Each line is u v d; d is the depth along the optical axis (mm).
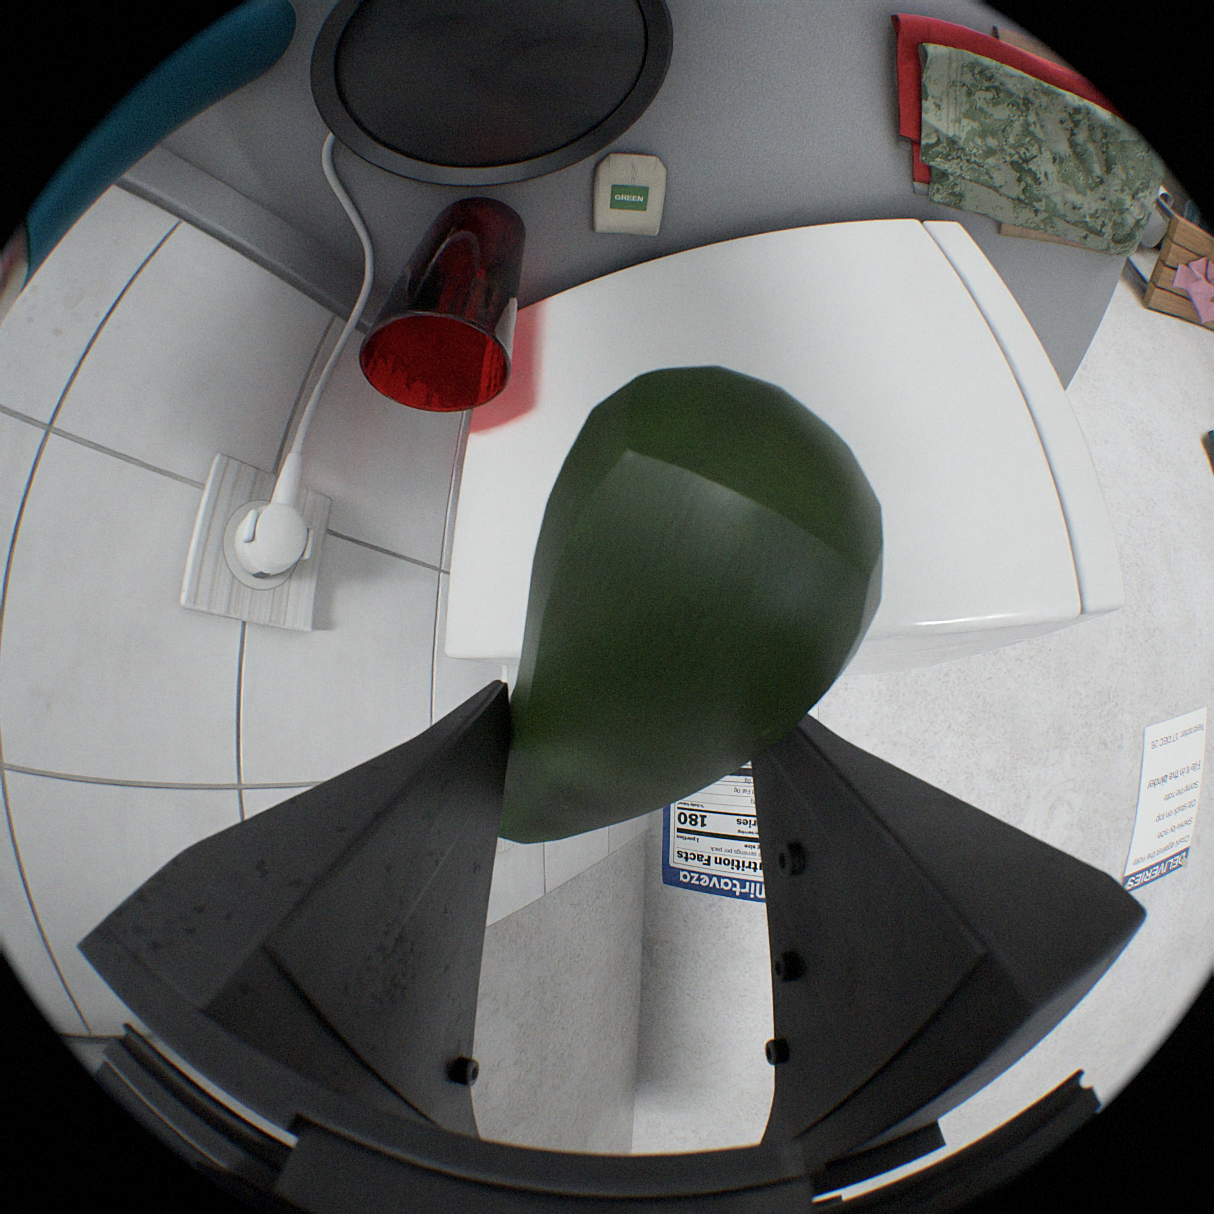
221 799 158
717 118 140
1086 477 117
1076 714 405
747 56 93
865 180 159
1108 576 108
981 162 100
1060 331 208
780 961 51
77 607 97
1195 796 206
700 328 216
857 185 165
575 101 125
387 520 288
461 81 102
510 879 361
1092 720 386
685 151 166
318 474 236
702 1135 444
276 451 207
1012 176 95
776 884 64
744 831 359
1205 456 252
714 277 219
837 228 189
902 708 545
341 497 253
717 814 377
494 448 263
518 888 368
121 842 95
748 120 138
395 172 150
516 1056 310
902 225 169
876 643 171
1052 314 196
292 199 155
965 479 146
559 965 416
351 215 182
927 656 265
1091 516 115
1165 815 247
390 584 288
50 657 79
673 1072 528
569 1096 364
